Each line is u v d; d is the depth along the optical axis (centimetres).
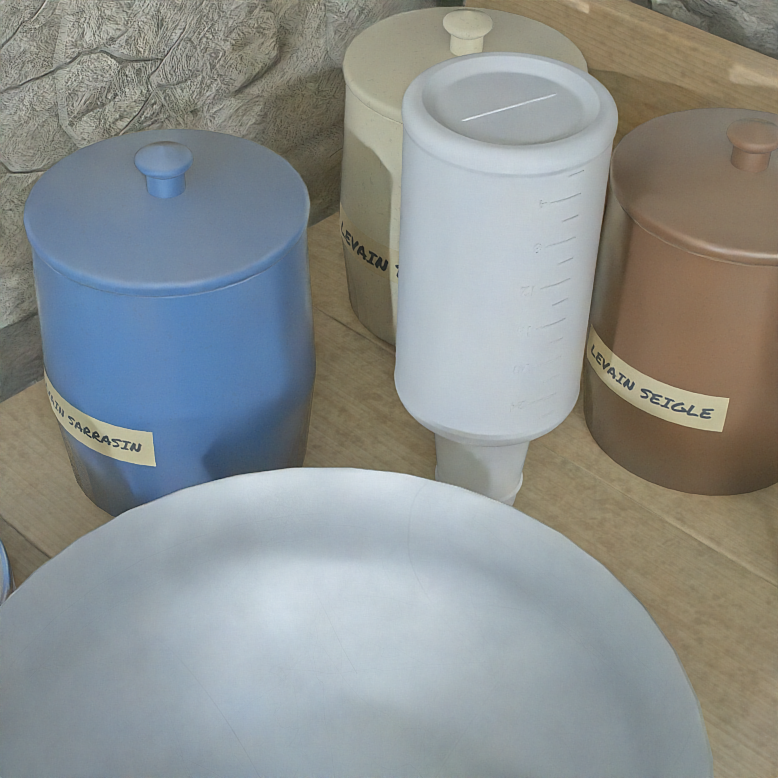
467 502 60.7
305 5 92.7
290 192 69.3
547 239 59.8
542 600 60.4
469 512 60.9
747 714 66.6
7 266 84.2
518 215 58.8
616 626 57.3
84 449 72.0
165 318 65.1
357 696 63.1
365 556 63.2
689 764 52.1
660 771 54.5
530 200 58.4
